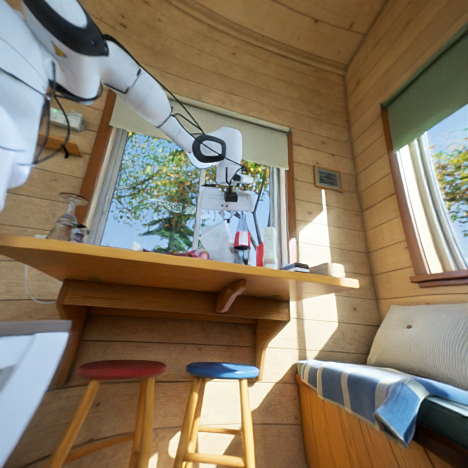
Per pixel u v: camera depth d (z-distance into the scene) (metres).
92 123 1.544
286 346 1.400
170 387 1.180
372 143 1.944
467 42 1.554
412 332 1.254
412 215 1.530
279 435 1.244
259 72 2.152
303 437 1.268
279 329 1.125
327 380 1.062
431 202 1.554
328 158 2.030
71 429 0.771
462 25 1.646
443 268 1.427
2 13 0.598
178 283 0.872
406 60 1.860
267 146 1.844
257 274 0.694
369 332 1.579
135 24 1.906
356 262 1.744
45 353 0.354
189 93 1.850
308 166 1.938
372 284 1.715
